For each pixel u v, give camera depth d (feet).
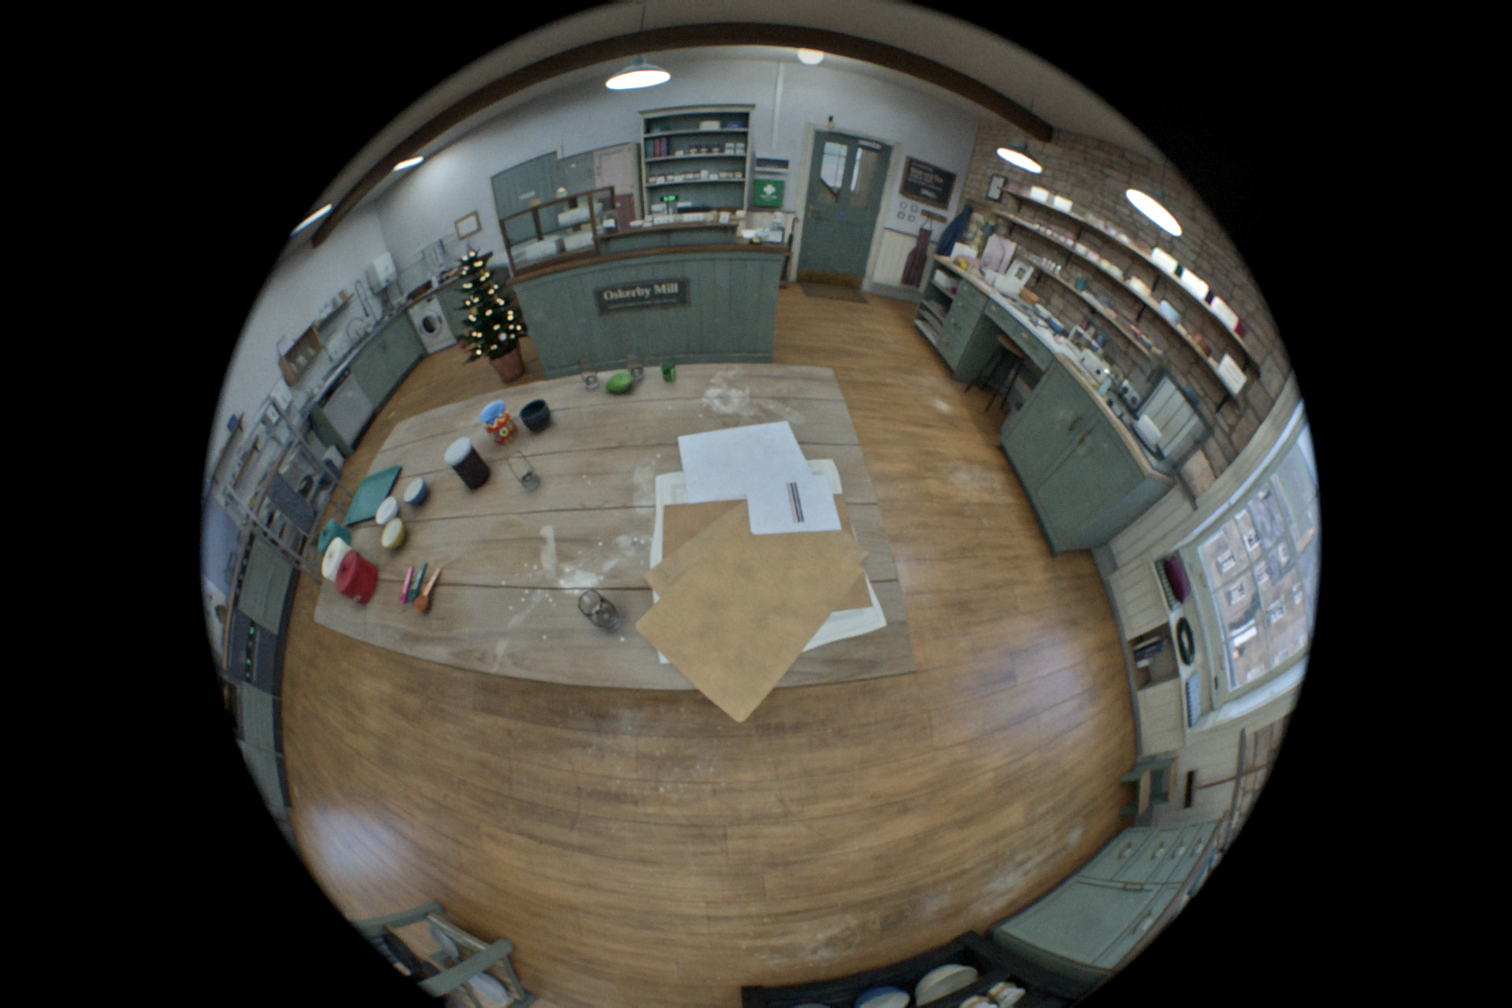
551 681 1.588
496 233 6.700
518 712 3.557
